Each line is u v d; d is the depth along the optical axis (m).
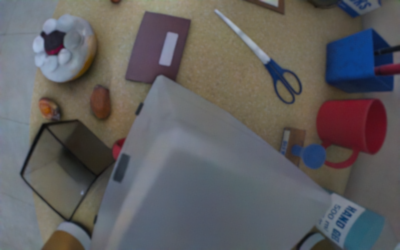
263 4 0.229
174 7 0.209
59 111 0.186
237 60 0.232
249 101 0.241
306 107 0.260
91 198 0.212
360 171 0.279
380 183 0.225
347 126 0.199
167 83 0.057
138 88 0.212
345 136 0.206
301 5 0.244
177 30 0.206
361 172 0.275
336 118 0.221
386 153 0.226
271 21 0.236
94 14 0.188
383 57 0.196
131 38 0.204
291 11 0.241
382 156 0.233
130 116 0.214
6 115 0.723
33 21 0.701
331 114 0.232
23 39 0.700
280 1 0.233
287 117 0.254
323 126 0.248
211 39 0.223
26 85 0.747
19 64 0.716
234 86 0.235
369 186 0.248
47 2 0.706
